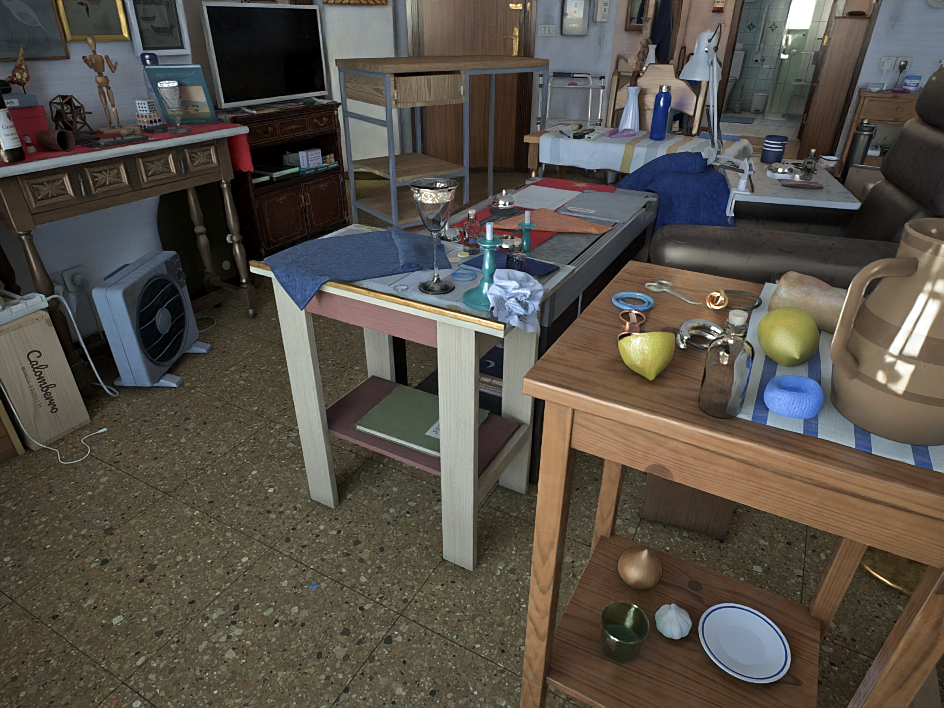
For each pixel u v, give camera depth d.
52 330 1.764
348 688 1.182
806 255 1.616
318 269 1.269
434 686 1.188
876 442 0.519
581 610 0.982
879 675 0.586
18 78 1.844
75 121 1.979
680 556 1.486
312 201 3.282
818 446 0.515
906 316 0.478
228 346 2.396
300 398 1.461
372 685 1.188
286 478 1.717
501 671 1.217
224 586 1.389
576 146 2.649
